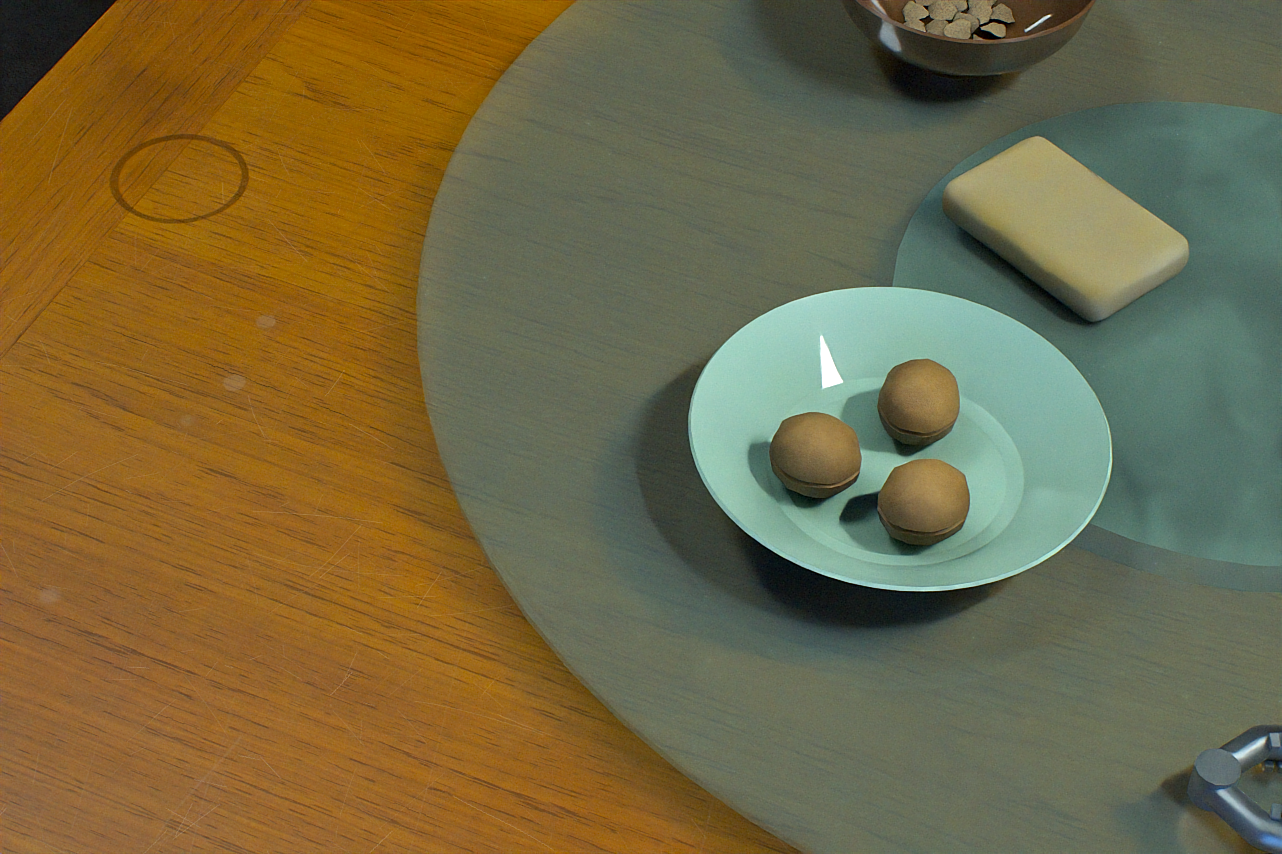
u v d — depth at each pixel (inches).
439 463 44.44
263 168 49.60
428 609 42.21
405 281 47.54
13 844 38.82
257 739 40.30
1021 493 42.49
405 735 40.44
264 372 45.83
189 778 39.75
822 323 44.23
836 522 42.04
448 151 50.10
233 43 52.19
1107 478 41.54
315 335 46.50
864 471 42.84
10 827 39.03
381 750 40.23
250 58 51.87
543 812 39.52
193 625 41.83
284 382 45.67
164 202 48.85
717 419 42.60
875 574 40.53
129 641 41.56
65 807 39.31
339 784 39.76
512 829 39.28
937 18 50.93
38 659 41.26
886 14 51.01
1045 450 42.81
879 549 41.67
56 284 47.20
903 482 41.02
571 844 39.13
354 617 42.04
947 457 43.11
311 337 46.47
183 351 46.13
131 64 51.63
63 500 43.60
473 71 51.81
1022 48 48.32
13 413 44.96
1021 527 41.70
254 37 52.34
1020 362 43.76
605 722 40.73
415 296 47.28
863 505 42.32
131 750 40.09
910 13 51.13
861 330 44.33
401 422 45.08
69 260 47.65
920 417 42.37
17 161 49.51
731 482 41.72
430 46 52.33
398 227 48.55
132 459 44.30
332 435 44.82
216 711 40.65
